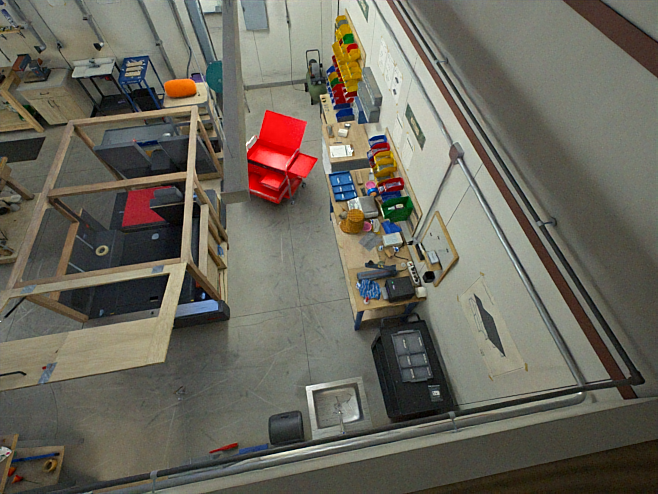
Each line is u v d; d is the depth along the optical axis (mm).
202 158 4200
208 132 4373
